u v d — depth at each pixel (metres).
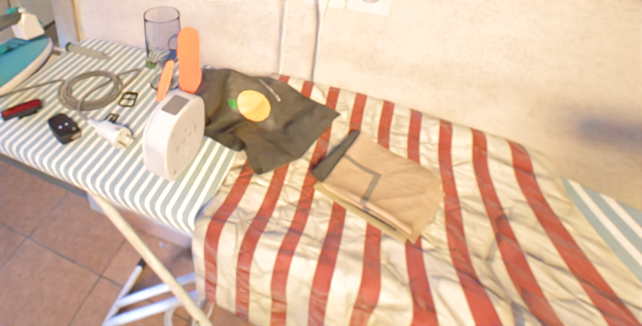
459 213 0.578
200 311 0.868
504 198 0.602
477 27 0.772
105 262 1.407
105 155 0.696
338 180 0.614
